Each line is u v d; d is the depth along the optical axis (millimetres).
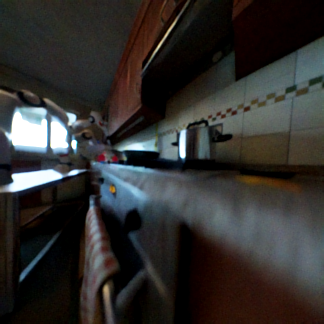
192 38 456
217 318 81
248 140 443
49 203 1548
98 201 750
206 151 391
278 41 328
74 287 562
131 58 866
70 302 503
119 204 242
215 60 543
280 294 55
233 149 487
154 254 120
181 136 461
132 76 838
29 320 441
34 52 1210
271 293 58
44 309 476
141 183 137
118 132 1453
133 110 803
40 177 768
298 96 341
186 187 87
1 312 436
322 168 298
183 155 441
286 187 112
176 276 93
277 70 380
